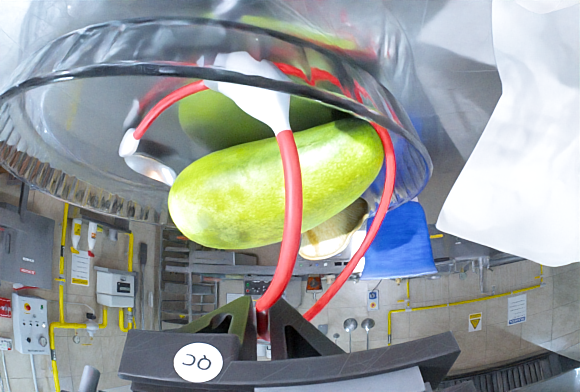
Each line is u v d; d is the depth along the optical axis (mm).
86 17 109
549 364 2183
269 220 179
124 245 2972
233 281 3693
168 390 71
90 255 2314
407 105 179
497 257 2587
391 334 3045
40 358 1628
